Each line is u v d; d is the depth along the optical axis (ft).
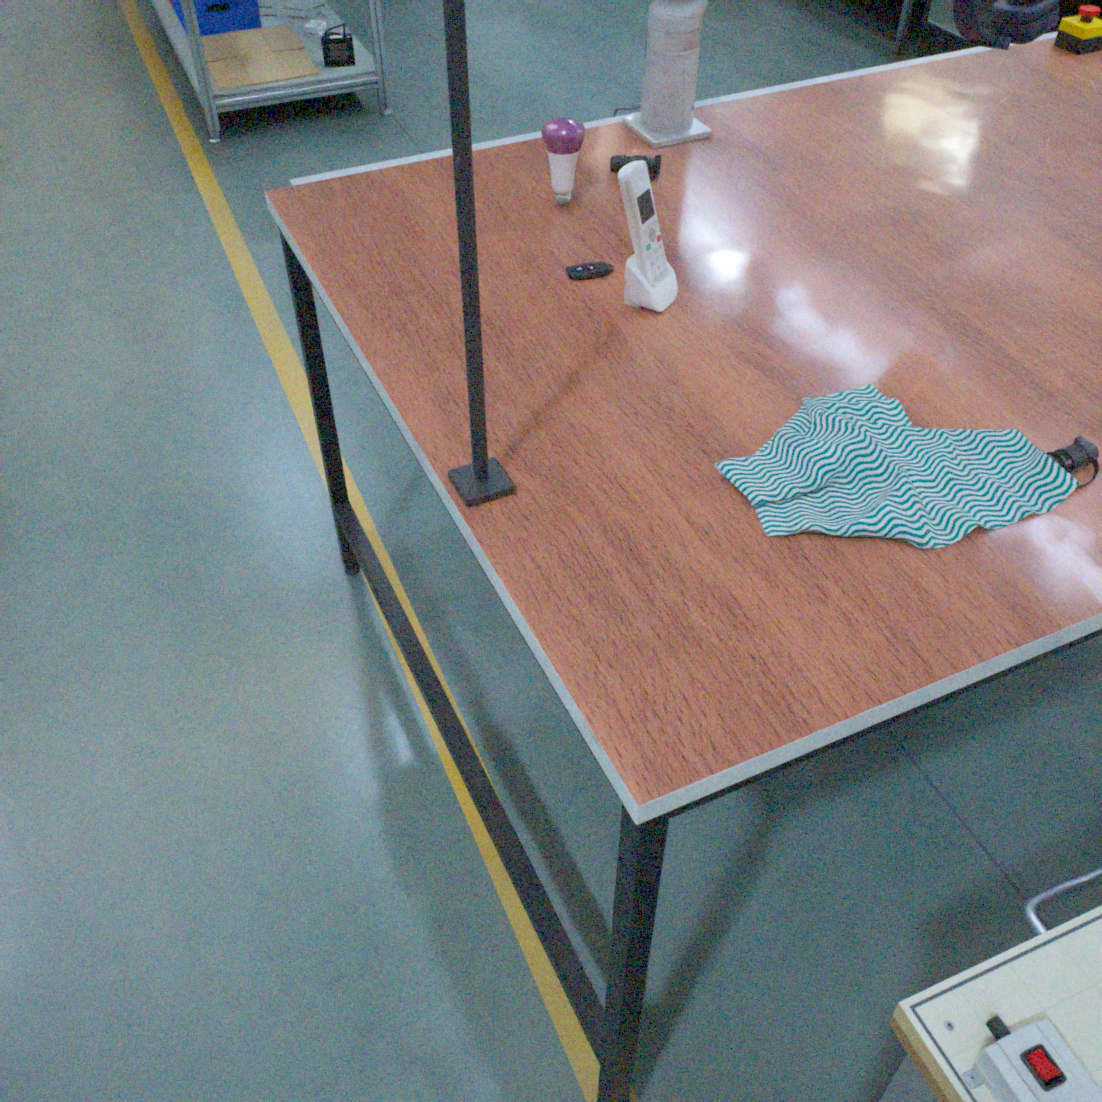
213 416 9.148
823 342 4.744
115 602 7.572
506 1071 5.273
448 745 5.875
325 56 13.559
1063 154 6.150
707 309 4.945
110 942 5.756
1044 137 6.321
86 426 9.050
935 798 6.397
